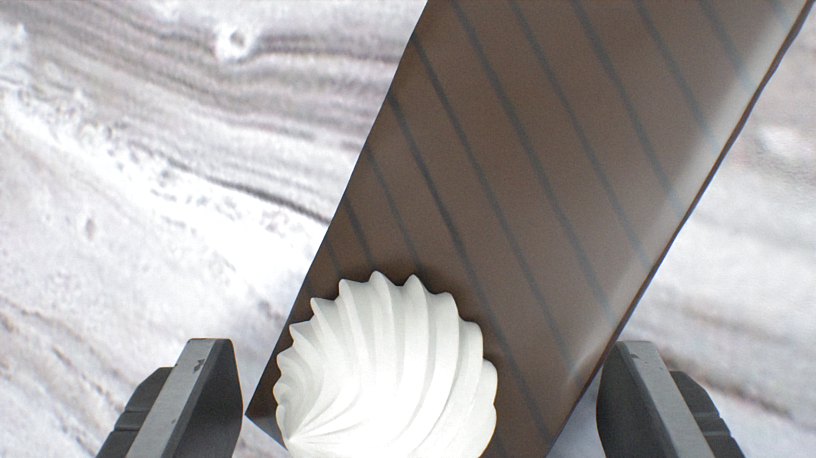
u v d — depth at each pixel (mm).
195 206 179
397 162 104
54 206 206
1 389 222
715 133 83
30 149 211
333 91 157
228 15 171
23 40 211
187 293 181
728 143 83
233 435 114
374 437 83
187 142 179
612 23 89
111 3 191
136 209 189
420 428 84
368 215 107
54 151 205
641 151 87
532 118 94
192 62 177
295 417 83
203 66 176
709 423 95
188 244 180
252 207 170
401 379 85
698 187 85
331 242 111
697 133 84
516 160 95
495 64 96
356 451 83
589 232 91
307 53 160
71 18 200
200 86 176
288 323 115
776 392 117
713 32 83
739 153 118
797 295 115
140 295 189
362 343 87
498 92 96
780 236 116
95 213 197
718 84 83
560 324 93
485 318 98
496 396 98
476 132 98
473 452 90
